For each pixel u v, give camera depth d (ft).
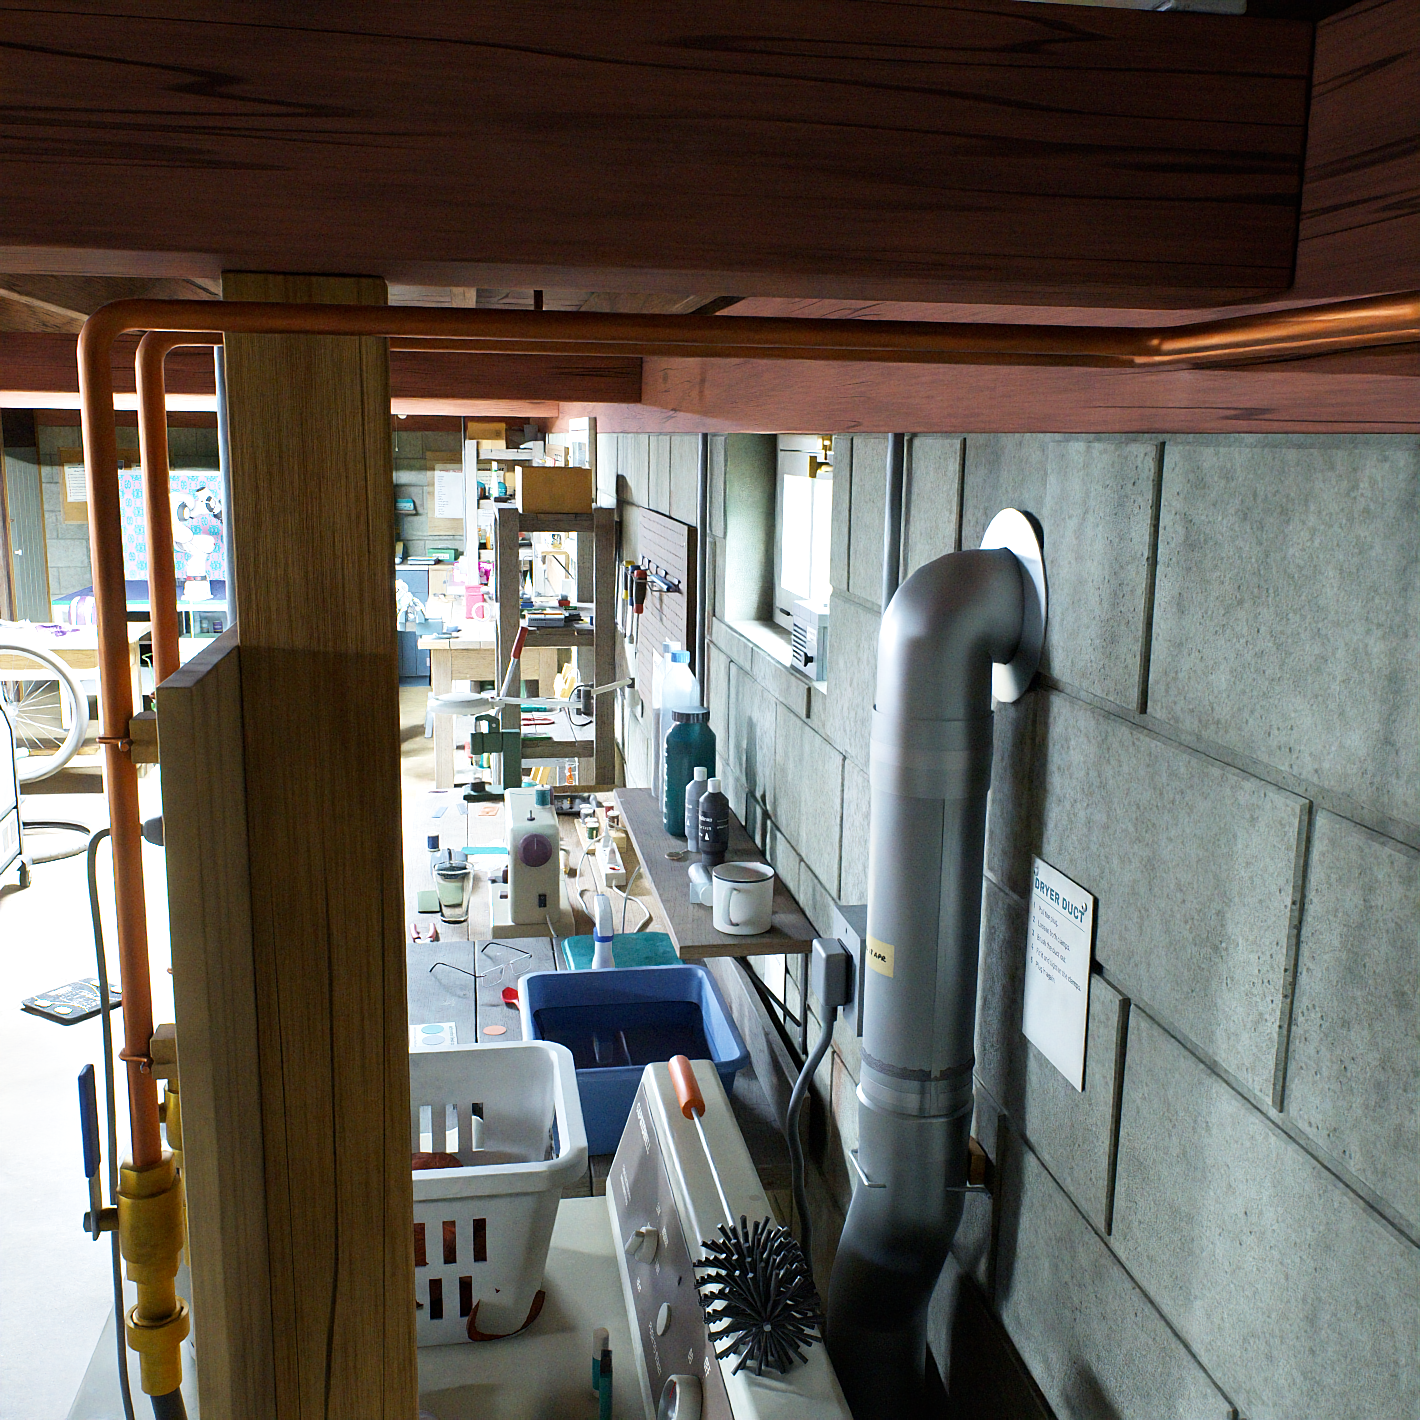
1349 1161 2.558
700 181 2.447
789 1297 3.784
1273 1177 2.798
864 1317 4.625
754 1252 3.932
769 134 2.452
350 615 2.731
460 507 35.219
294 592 2.705
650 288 2.797
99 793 23.851
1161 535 3.203
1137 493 3.314
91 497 2.391
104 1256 10.537
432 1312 4.807
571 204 2.419
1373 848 2.466
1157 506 3.245
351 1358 3.025
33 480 32.961
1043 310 3.823
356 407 2.661
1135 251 2.599
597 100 2.394
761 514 8.752
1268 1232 2.817
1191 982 3.111
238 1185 2.605
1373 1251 2.489
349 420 2.663
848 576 5.896
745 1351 3.791
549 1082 5.430
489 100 2.366
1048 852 3.875
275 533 2.679
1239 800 2.901
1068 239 2.574
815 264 2.507
